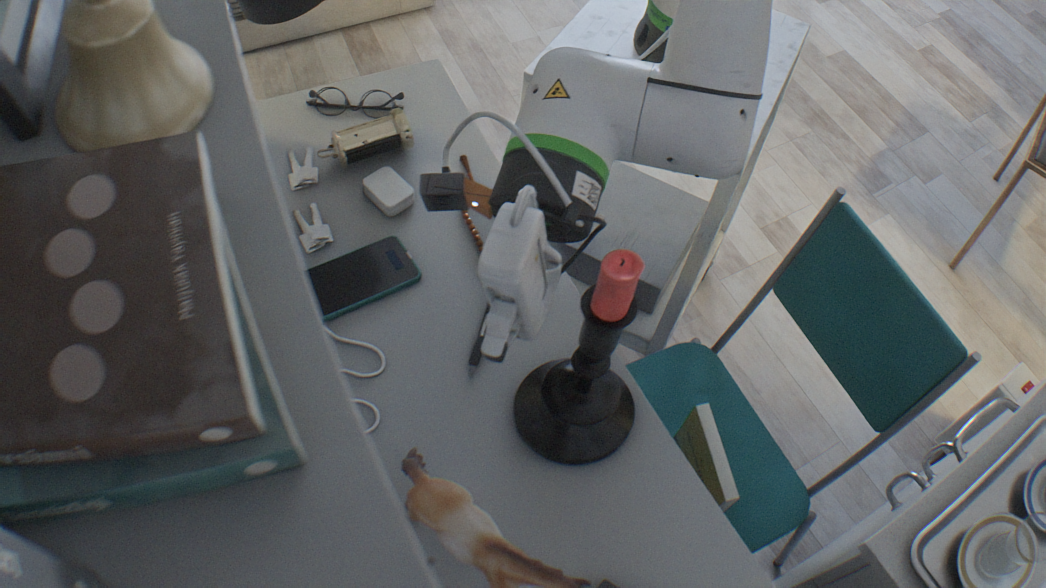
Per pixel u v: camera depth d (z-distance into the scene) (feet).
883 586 1.817
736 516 2.928
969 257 5.941
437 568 1.929
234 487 0.639
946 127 7.316
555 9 8.379
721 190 3.495
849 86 7.745
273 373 0.762
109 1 0.940
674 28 2.482
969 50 8.429
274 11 2.541
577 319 2.782
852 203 6.449
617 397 2.312
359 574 0.584
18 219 0.726
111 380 0.600
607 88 2.433
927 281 5.741
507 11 8.278
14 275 0.666
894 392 2.699
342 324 2.657
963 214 6.356
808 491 3.014
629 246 4.734
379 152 3.282
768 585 1.901
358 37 7.722
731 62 2.345
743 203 6.405
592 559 1.996
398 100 3.648
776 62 3.975
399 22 7.972
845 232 3.036
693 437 2.783
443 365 2.570
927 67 8.103
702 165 2.381
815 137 7.107
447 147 2.523
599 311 1.926
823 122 7.282
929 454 2.951
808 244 3.213
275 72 7.191
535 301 2.224
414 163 3.345
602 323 1.924
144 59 0.976
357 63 7.414
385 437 2.306
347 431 0.719
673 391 3.500
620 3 4.272
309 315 0.832
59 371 0.591
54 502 0.522
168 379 0.617
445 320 2.728
